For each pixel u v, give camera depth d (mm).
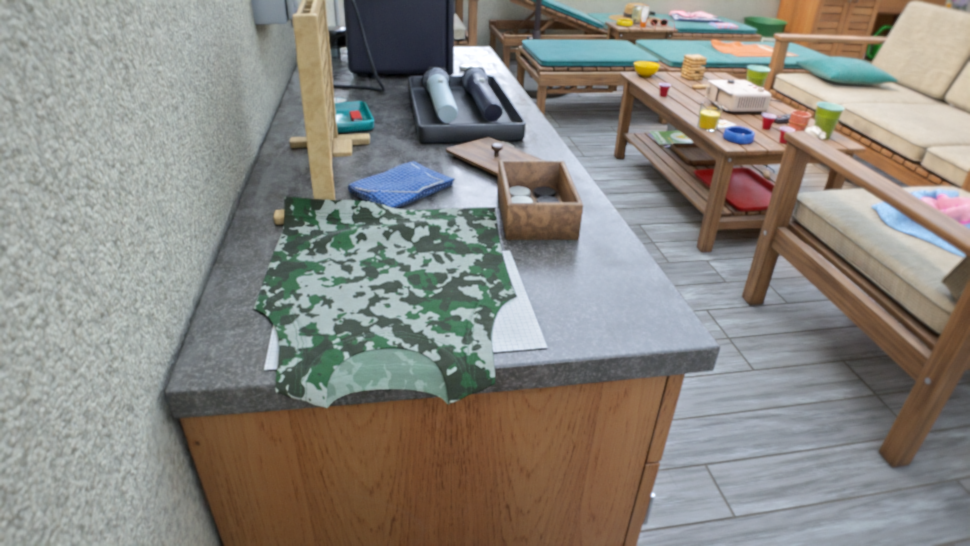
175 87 559
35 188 320
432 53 1243
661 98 2564
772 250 1901
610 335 548
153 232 489
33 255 315
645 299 599
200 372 490
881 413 1589
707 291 2075
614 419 584
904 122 2479
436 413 542
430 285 603
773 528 1286
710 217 2222
